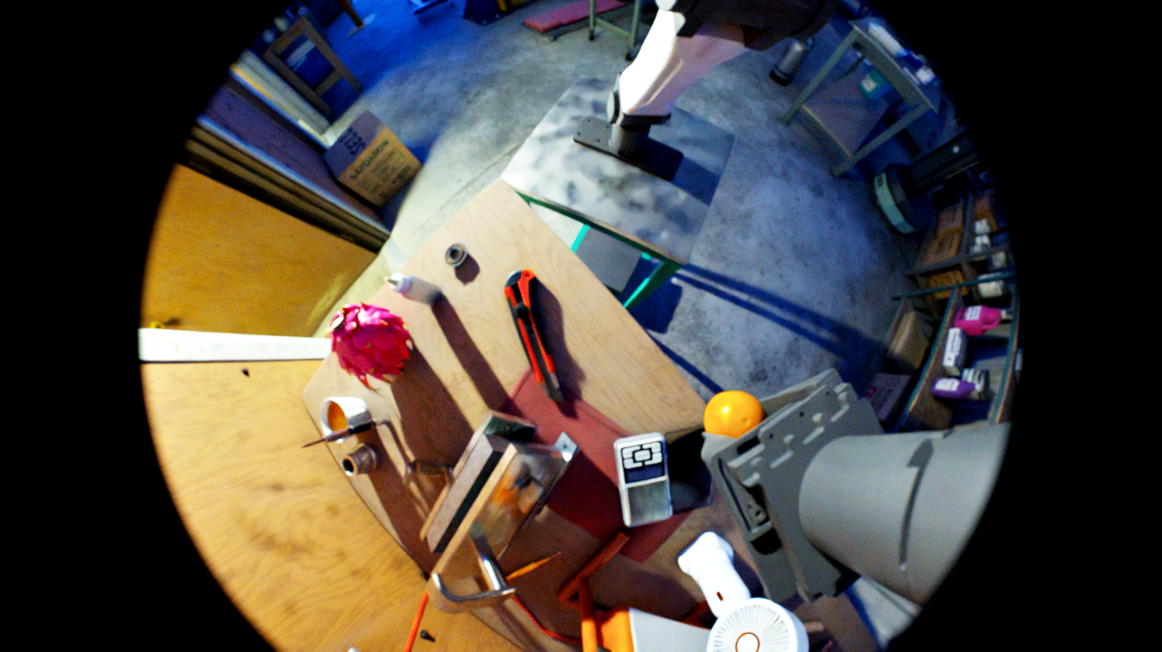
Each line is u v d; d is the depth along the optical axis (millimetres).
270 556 133
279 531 164
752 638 129
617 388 302
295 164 665
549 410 301
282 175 575
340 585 181
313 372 379
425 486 301
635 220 389
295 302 1000
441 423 306
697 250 1238
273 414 255
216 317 607
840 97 1062
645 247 407
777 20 65
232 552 96
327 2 1432
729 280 1224
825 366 1177
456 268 317
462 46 1405
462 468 228
